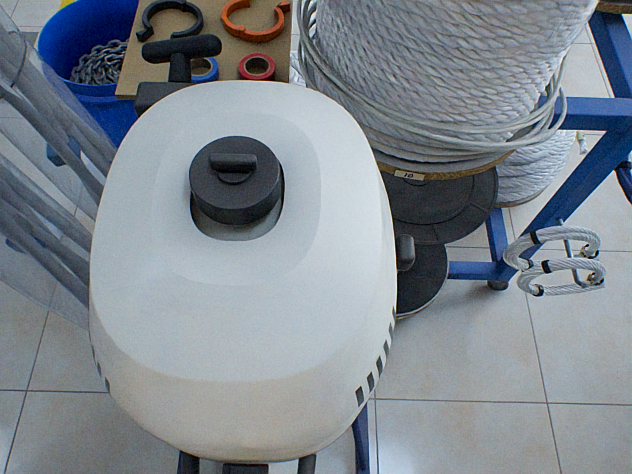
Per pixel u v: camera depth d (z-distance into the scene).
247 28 0.871
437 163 0.708
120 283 0.350
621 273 1.516
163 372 0.332
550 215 1.097
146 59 0.484
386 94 0.617
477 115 0.622
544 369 1.375
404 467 1.253
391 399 1.330
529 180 1.333
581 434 1.298
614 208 1.624
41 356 1.361
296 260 0.347
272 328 0.335
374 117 0.658
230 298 0.336
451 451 1.272
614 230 1.585
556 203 1.073
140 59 0.831
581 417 1.318
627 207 1.626
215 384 0.332
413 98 0.608
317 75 0.733
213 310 0.335
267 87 0.445
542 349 1.401
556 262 1.017
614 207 1.625
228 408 0.349
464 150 0.644
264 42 0.856
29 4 2.016
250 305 0.336
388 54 0.570
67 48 1.368
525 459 1.267
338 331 0.344
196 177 0.347
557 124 0.695
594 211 1.617
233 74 0.820
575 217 1.605
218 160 0.336
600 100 0.828
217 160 0.336
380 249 0.378
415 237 0.936
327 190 0.377
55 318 1.412
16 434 1.268
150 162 0.388
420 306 1.269
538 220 1.152
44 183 1.621
